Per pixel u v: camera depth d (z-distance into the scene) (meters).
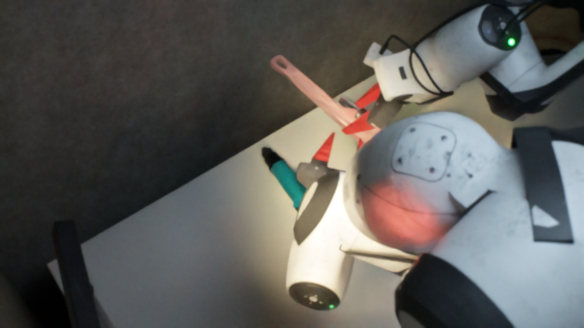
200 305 1.135
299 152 1.336
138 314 1.127
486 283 0.378
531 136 0.448
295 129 1.374
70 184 1.282
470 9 0.880
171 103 1.310
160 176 1.445
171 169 1.453
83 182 1.301
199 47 1.256
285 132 1.369
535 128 0.458
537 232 0.384
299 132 1.368
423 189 0.451
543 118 1.377
